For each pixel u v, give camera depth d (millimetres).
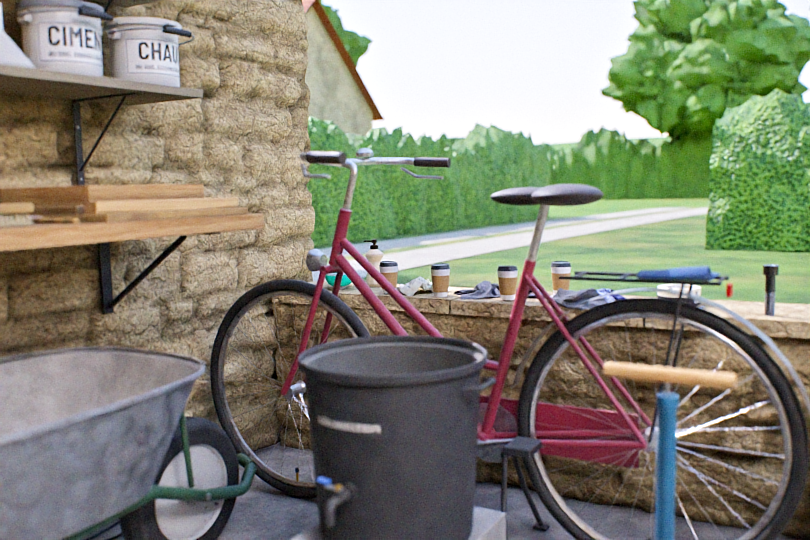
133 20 2031
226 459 2094
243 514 2311
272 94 2847
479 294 2561
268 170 2833
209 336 2598
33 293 2047
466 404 1592
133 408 1506
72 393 1930
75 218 1632
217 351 2530
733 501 2136
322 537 1684
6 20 1954
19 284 2007
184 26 2460
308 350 1754
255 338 2794
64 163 2132
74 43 1850
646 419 1912
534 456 2011
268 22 2793
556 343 1944
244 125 2720
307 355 1749
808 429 2026
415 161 2399
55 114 2078
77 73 1861
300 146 3004
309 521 2255
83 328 2184
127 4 2198
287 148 2933
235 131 2692
